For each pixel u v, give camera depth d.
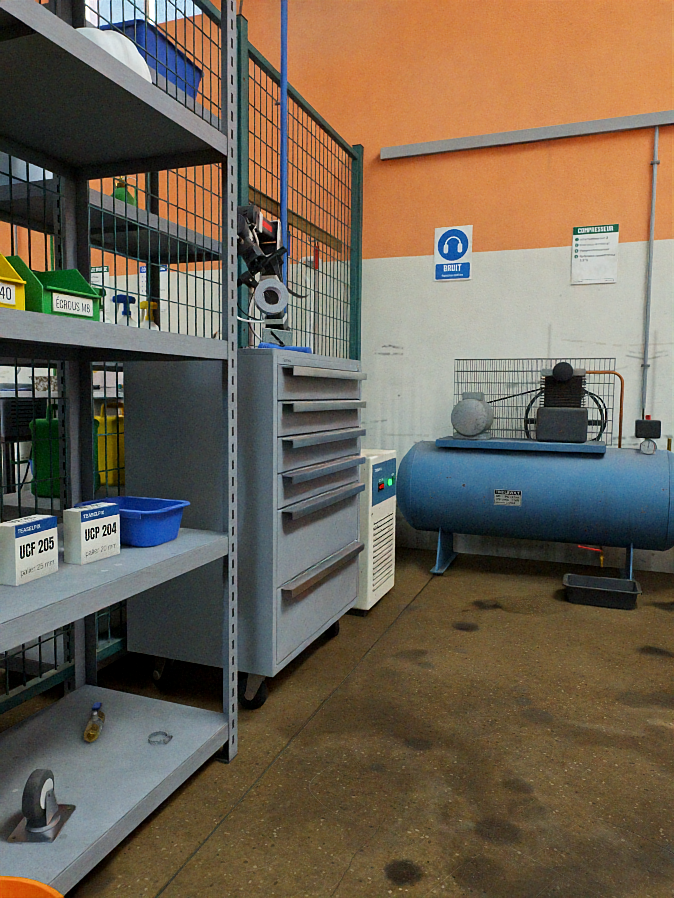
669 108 3.087
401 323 3.621
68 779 1.294
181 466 1.762
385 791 1.432
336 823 1.324
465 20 3.389
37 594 1.049
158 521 1.366
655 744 1.637
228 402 1.465
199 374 1.722
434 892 1.144
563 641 2.313
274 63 3.784
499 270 3.414
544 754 1.586
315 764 1.533
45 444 1.968
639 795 1.427
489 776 1.492
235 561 1.521
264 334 2.072
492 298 3.437
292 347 1.911
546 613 2.607
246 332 2.480
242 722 1.724
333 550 2.083
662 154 3.110
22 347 1.483
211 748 1.458
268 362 1.647
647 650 2.240
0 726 1.691
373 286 3.664
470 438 3.131
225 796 1.408
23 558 1.104
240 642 1.734
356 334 3.662
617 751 1.603
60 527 1.561
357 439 2.258
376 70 3.573
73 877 1.070
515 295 3.394
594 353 3.278
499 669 2.072
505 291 3.411
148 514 1.346
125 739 1.444
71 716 1.544
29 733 1.466
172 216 4.099
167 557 1.290
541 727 1.714
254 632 1.717
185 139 1.420
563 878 1.180
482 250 3.438
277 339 2.218
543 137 3.261
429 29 3.457
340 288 3.451
